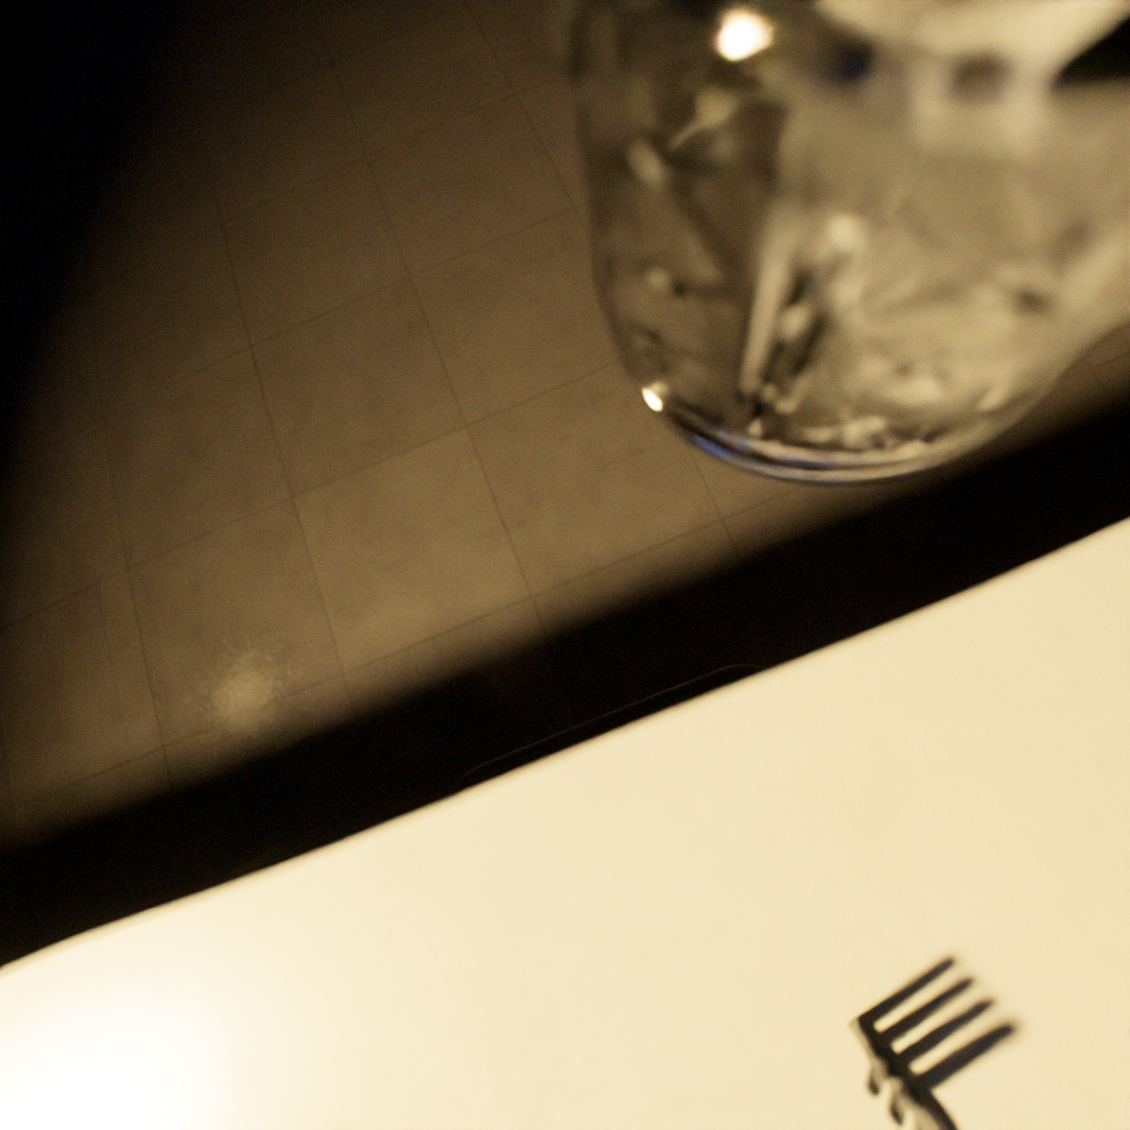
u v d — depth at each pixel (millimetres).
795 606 1031
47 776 1129
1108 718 132
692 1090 127
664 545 1081
